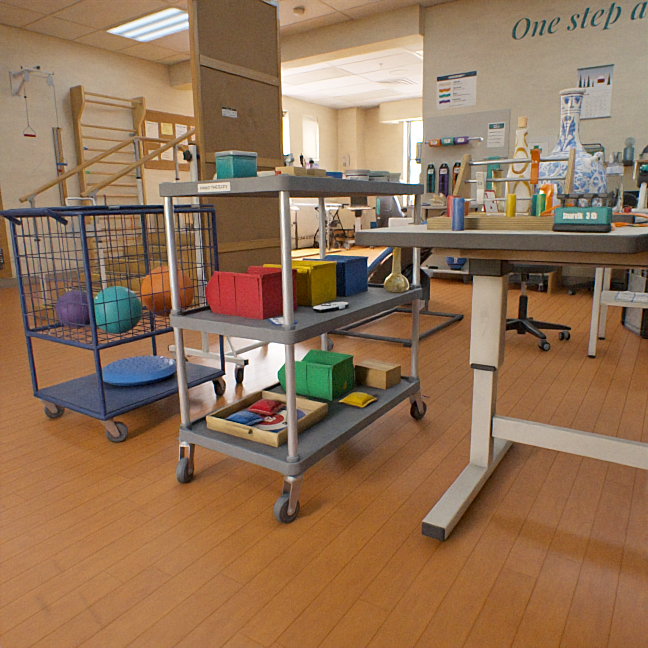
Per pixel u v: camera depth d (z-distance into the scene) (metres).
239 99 2.540
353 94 9.561
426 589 1.105
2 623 1.023
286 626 1.013
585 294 4.677
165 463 1.688
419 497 1.461
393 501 1.445
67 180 6.320
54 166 6.186
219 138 2.459
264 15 2.621
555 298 4.506
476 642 0.963
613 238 0.808
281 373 1.877
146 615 1.045
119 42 6.304
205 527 1.341
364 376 1.934
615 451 1.311
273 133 2.776
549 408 2.077
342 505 1.431
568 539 1.257
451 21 5.297
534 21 4.878
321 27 5.957
